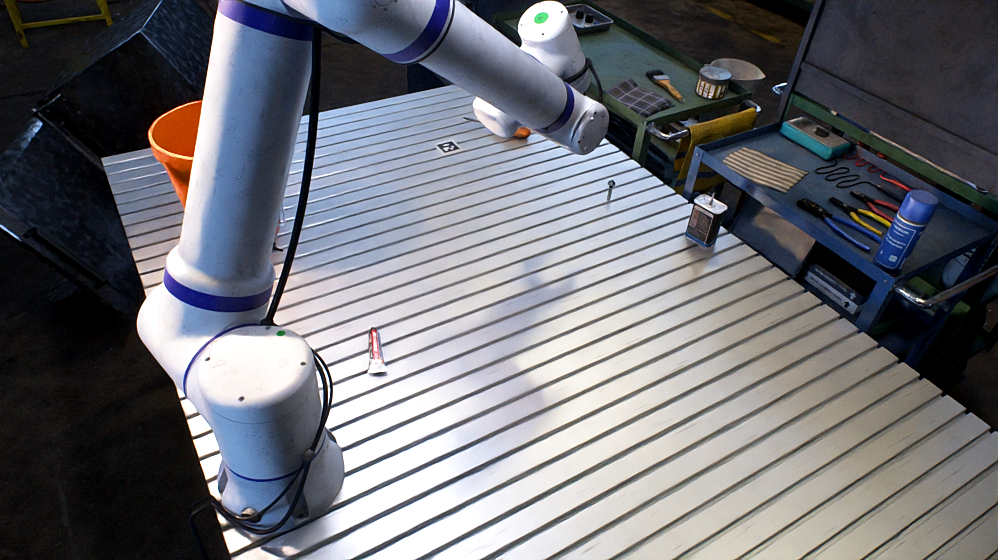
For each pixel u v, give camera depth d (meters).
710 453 1.255
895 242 1.570
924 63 1.931
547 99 1.139
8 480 2.033
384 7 0.806
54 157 2.388
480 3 2.820
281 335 1.030
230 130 0.935
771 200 1.803
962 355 2.390
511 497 1.167
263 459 1.009
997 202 1.872
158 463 2.099
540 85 1.111
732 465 1.239
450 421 1.278
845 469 1.246
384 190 1.829
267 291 1.084
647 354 1.432
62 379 2.318
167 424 2.205
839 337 1.501
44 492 2.010
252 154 0.954
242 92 0.915
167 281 1.039
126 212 1.698
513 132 1.359
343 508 1.135
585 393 1.360
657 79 2.375
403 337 1.437
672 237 1.746
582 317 1.505
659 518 1.152
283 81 0.925
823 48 2.176
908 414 1.360
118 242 2.473
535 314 1.504
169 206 1.726
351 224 1.710
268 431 0.973
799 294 1.620
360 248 1.642
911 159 2.036
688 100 2.301
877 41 2.025
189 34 2.633
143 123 2.560
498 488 1.189
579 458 1.232
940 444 1.300
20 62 4.021
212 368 0.977
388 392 1.321
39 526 1.933
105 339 2.461
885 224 1.769
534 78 1.094
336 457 1.150
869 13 2.021
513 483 1.187
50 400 2.252
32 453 2.103
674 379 1.384
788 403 1.354
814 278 2.101
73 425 2.185
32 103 3.677
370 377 1.346
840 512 1.180
